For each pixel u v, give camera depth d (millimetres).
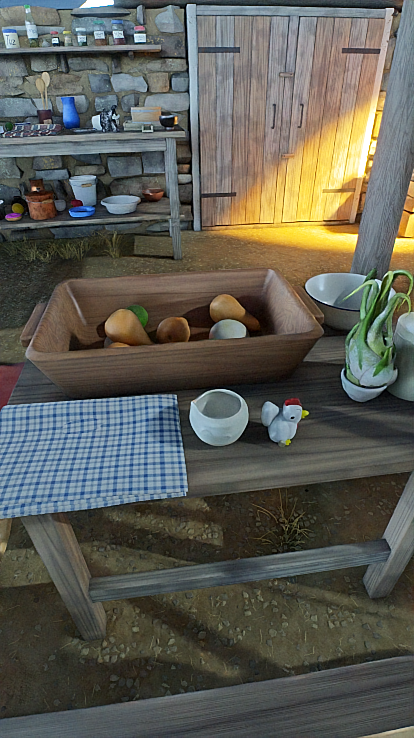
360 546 839
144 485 545
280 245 3083
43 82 2531
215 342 638
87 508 522
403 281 2493
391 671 225
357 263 1123
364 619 909
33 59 2618
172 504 1176
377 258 1080
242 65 2753
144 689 805
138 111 2474
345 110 2999
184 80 2779
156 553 1051
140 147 2422
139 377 677
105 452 599
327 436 628
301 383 741
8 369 1645
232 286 898
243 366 690
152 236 3318
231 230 3425
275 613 924
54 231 3275
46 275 2654
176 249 2813
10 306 2279
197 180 3187
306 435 630
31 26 2398
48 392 729
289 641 875
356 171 3276
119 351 623
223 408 648
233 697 217
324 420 658
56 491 539
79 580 722
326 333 890
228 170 3150
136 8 2665
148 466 573
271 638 881
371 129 3121
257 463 585
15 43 2435
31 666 839
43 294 2405
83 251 3034
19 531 1107
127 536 1093
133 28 2571
